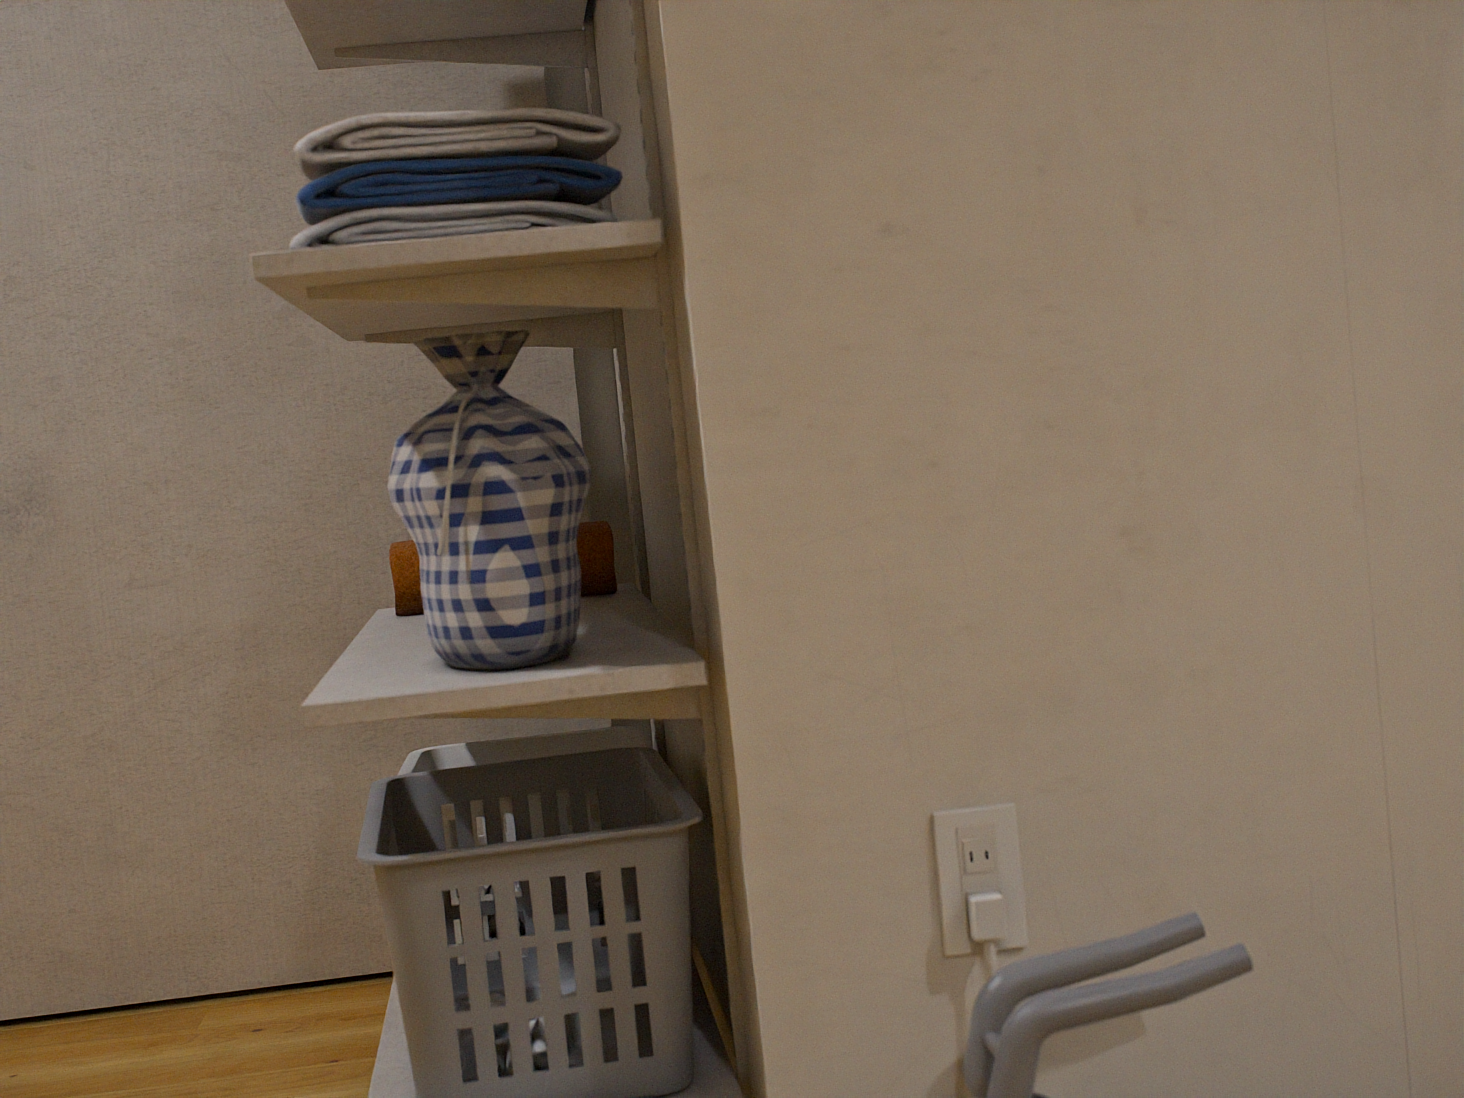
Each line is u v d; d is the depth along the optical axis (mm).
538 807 2156
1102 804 1626
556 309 2266
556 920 2068
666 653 1691
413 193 1651
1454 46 1629
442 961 1655
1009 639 1611
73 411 2557
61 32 2533
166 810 2595
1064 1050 1633
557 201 1758
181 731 2592
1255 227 1618
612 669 1614
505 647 1655
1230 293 1618
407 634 2115
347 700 1583
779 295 1576
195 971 2609
